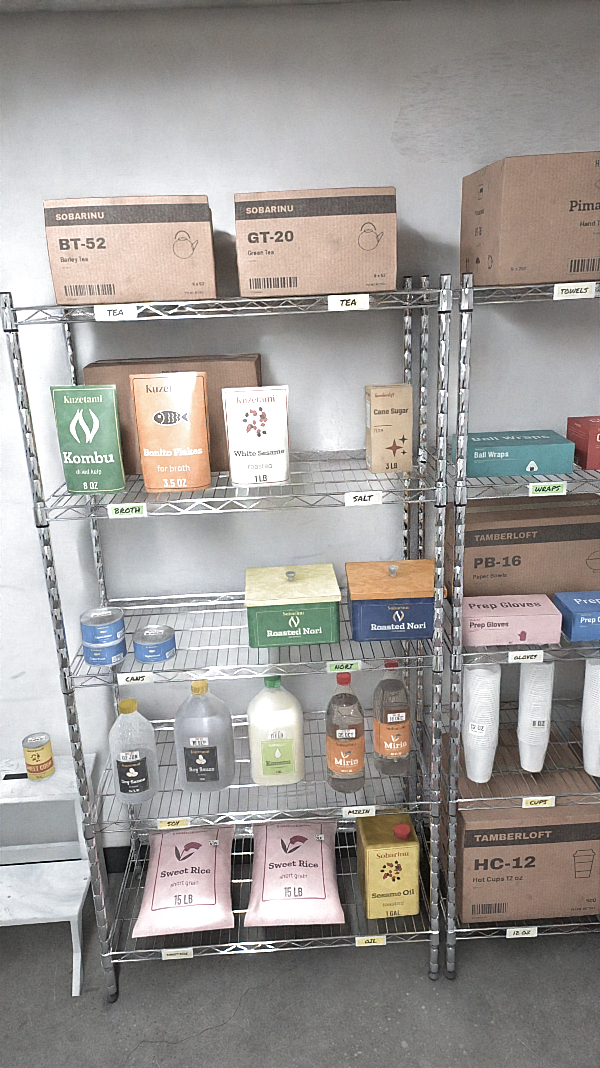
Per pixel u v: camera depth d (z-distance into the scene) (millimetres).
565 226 1523
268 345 1975
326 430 2052
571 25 1778
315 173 1852
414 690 2317
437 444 1604
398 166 1854
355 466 2087
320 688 2302
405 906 2050
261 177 1850
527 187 1497
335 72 1787
